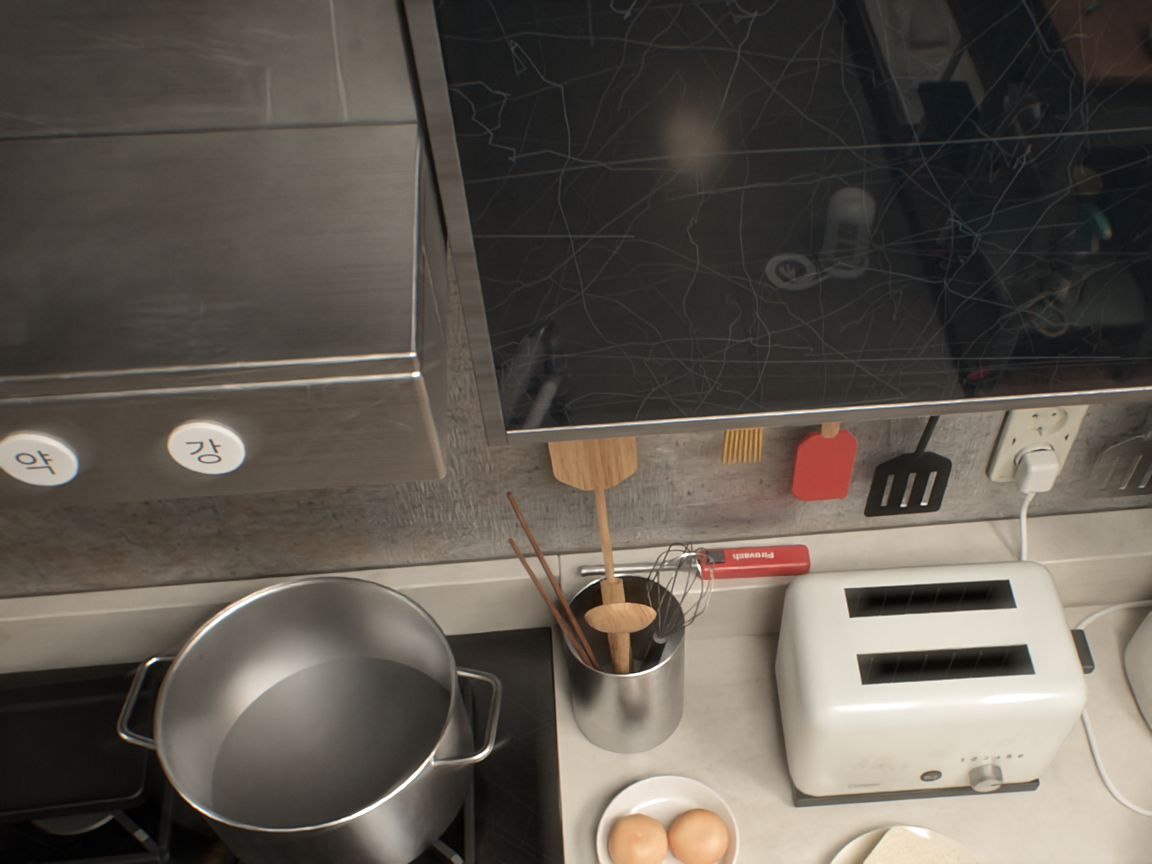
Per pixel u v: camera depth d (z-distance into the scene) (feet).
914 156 1.442
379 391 1.162
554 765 3.707
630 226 1.474
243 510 3.471
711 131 1.377
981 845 3.639
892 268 1.584
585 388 1.697
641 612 2.949
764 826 3.647
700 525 3.810
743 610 3.896
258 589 3.713
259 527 3.543
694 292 1.575
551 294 1.547
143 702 3.578
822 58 1.319
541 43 1.263
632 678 3.374
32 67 1.228
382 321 1.151
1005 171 1.477
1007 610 3.382
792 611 3.401
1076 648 3.490
